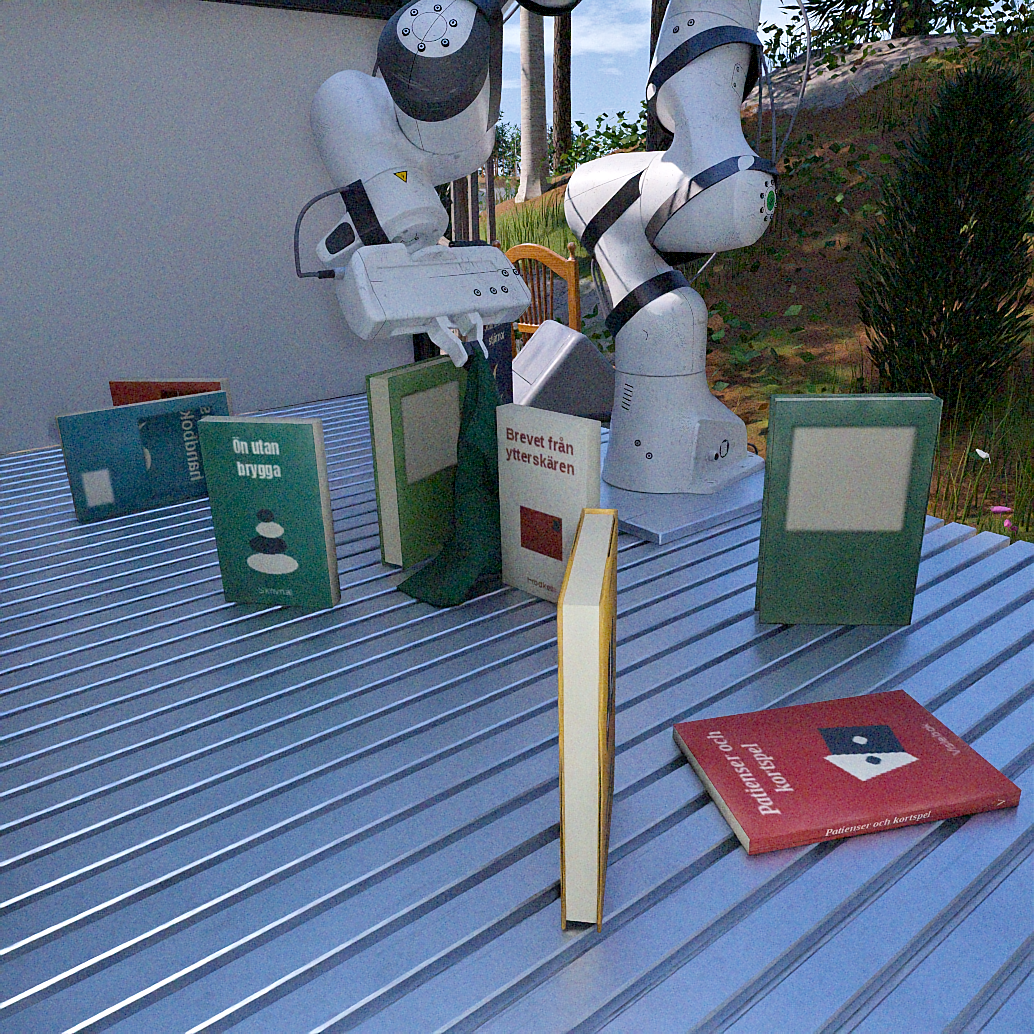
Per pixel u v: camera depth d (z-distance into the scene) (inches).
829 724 23.76
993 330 143.86
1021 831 20.37
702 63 37.77
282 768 23.31
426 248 32.51
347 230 32.90
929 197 136.40
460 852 20.17
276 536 31.64
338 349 65.42
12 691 27.55
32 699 26.87
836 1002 16.23
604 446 51.85
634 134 324.09
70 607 32.93
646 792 22.01
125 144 53.24
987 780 21.38
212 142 56.25
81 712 26.20
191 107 54.96
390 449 33.91
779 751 22.68
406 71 30.18
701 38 37.74
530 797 22.30
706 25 37.84
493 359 52.87
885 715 24.10
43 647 30.01
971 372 147.18
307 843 20.57
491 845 20.36
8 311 51.75
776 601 30.00
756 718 24.11
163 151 54.63
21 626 31.55
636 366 40.79
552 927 18.05
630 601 32.25
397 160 32.94
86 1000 16.67
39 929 18.33
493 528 33.32
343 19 59.33
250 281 60.07
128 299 55.61
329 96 33.52
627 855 19.95
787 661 28.40
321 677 27.74
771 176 37.02
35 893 19.39
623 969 17.03
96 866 20.11
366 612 31.93
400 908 18.63
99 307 54.70
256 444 30.50
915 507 28.47
